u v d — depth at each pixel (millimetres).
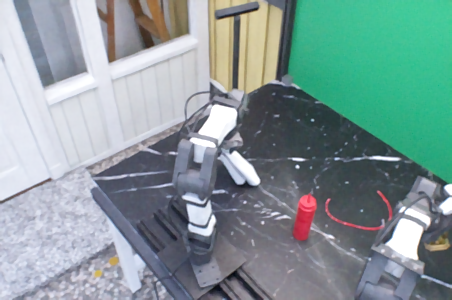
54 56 2855
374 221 1486
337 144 1748
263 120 1845
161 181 1602
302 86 1988
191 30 2714
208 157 1014
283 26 1849
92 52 2330
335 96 1856
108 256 2325
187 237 1273
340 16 1644
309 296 1294
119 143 2835
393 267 875
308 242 1425
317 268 1359
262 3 2229
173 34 3175
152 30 2811
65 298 2158
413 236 915
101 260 2308
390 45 1534
